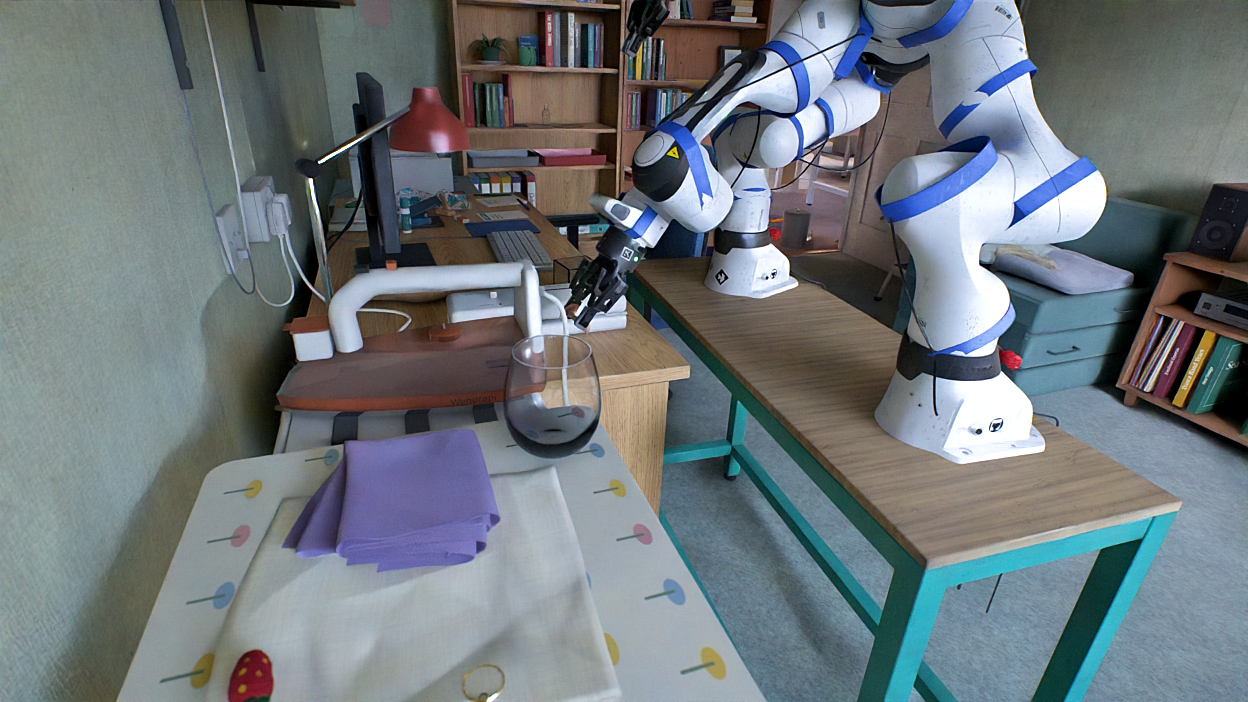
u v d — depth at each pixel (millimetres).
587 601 423
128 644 506
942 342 816
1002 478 806
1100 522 740
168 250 694
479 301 1142
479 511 475
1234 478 2074
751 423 2288
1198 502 1951
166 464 621
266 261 1193
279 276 1302
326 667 371
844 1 892
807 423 913
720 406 2392
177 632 392
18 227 424
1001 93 755
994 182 728
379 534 446
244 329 976
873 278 3874
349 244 1673
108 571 488
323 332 628
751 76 880
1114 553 825
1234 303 2159
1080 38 2864
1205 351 2231
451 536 455
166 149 724
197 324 761
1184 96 2517
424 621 403
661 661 384
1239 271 2101
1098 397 2558
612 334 1193
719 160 1357
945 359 817
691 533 1750
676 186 888
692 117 880
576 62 3059
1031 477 810
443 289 660
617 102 3129
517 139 3300
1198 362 2254
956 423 831
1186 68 2501
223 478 531
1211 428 2215
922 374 845
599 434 611
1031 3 3059
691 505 1859
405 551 440
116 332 548
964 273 768
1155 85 2607
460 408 671
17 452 395
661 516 1604
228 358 873
